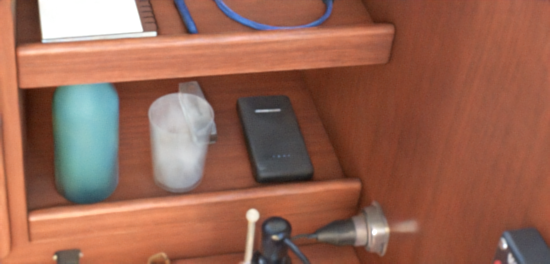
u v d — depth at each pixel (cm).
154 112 107.3
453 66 73.0
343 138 101.1
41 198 93.9
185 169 99.5
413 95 81.2
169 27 85.9
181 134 104.4
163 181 97.6
